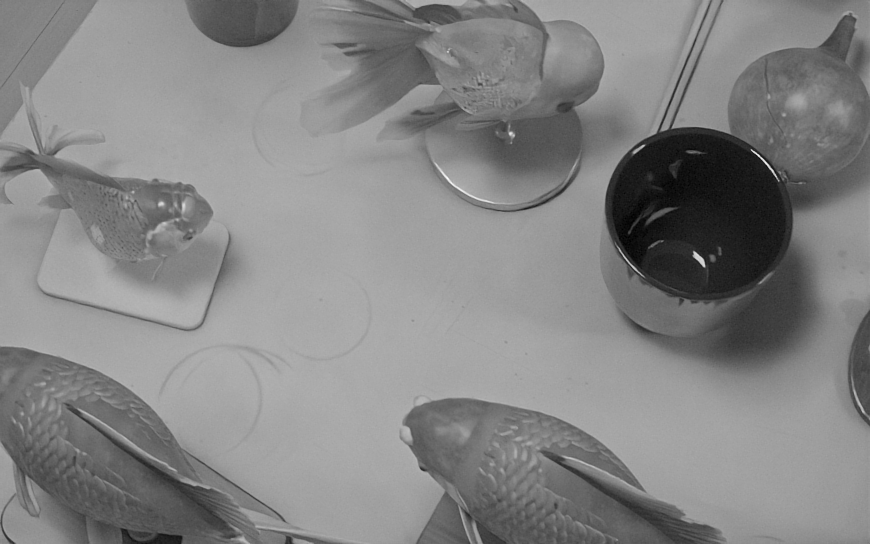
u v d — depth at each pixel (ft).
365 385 2.911
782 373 2.951
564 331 2.965
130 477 2.358
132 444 2.269
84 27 3.164
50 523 2.765
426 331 2.955
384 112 3.120
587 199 3.067
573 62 2.796
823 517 2.853
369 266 2.998
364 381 2.914
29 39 5.860
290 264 2.994
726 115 3.147
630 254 2.976
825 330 2.986
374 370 2.923
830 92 2.902
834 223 3.069
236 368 2.914
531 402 2.912
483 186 3.041
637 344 2.962
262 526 2.443
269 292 2.971
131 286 2.944
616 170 2.755
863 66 3.201
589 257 3.023
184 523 2.412
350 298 2.973
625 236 2.963
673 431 2.902
